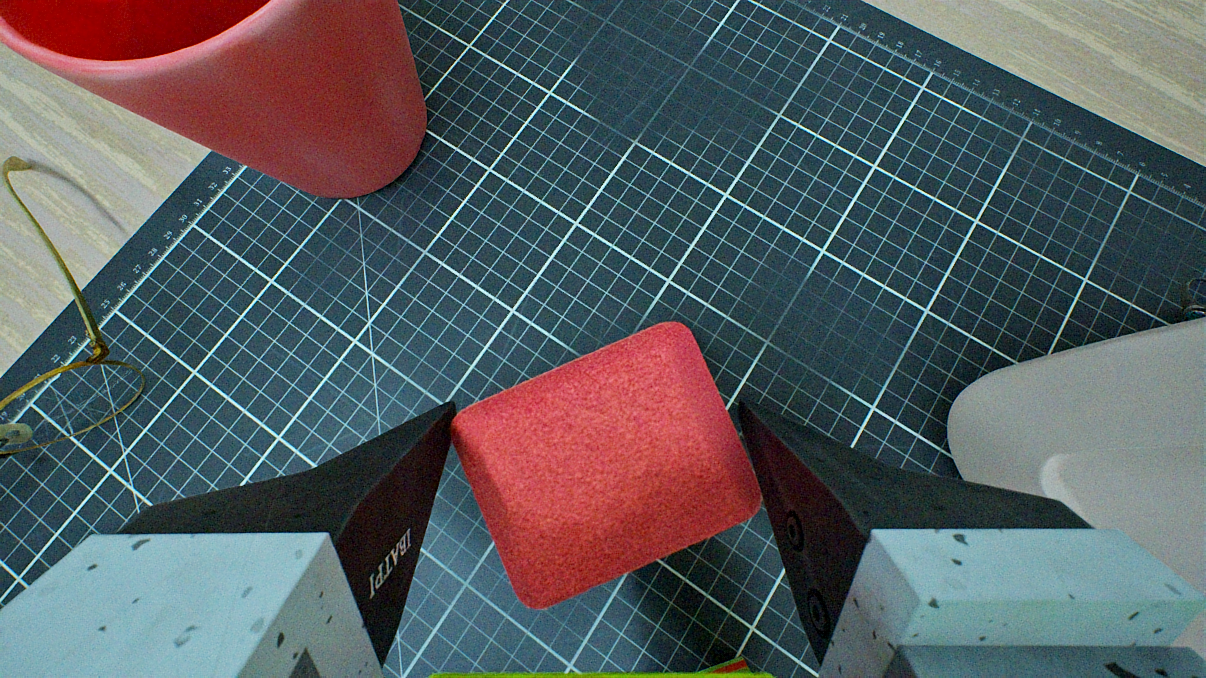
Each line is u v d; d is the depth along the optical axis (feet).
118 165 0.713
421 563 0.576
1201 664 0.197
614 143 0.692
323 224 0.676
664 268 0.649
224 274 0.663
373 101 0.530
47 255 0.684
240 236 0.675
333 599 0.230
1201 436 0.344
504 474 0.361
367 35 0.469
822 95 0.701
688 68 0.716
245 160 0.533
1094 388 0.393
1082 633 0.200
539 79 0.719
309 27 0.405
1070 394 0.411
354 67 0.475
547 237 0.663
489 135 0.700
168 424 0.620
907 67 0.707
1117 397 0.381
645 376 0.366
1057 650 0.202
